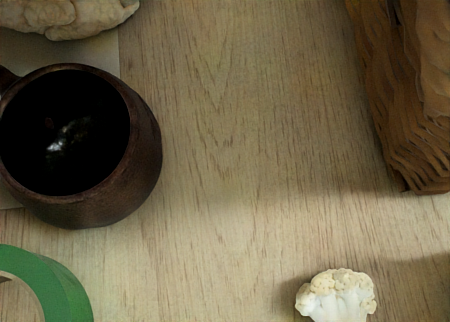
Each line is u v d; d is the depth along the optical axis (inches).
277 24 17.54
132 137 13.13
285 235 15.55
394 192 15.78
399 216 15.57
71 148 16.28
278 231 15.59
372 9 14.65
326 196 15.83
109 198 13.20
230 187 16.02
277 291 15.10
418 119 12.07
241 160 16.25
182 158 16.35
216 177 16.13
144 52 17.44
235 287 15.18
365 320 13.94
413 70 12.36
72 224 13.86
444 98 7.67
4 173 12.96
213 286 15.21
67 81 15.01
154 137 14.27
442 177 13.61
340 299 13.76
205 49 17.39
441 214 15.54
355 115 16.52
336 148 16.24
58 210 13.07
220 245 15.54
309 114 16.59
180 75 17.15
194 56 17.33
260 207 15.81
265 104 16.75
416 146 13.66
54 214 13.28
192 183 16.11
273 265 15.31
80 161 16.15
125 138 16.26
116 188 13.13
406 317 14.76
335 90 16.79
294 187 15.95
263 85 16.94
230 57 17.27
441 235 15.37
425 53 6.22
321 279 13.62
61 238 15.79
